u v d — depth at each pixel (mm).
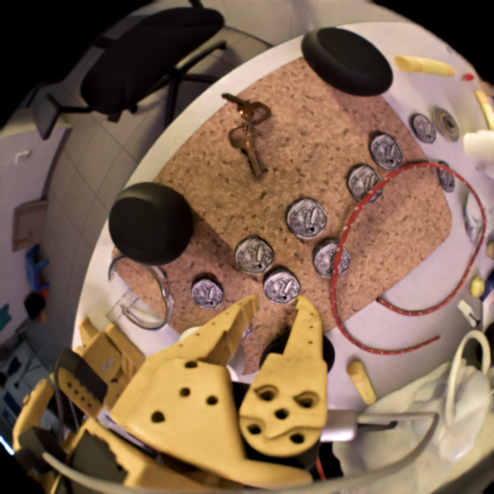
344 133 87
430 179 89
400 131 78
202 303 142
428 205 98
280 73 70
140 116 631
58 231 952
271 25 238
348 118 82
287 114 85
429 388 181
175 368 54
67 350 106
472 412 76
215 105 87
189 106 87
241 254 123
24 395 1499
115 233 97
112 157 734
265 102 82
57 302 1319
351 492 149
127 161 753
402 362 172
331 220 113
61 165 703
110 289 157
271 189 108
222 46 399
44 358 2457
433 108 61
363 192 99
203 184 109
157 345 183
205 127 91
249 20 226
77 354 113
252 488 235
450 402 101
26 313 1203
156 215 91
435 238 108
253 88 77
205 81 497
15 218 526
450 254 115
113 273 140
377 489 112
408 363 172
